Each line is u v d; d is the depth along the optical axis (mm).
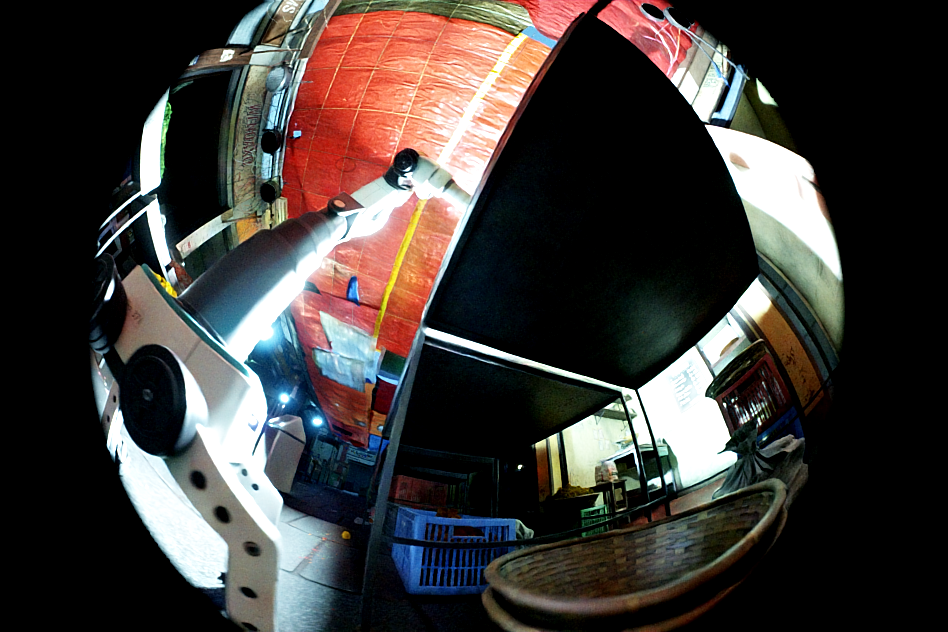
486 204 459
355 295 2982
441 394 1116
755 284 538
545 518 1293
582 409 1252
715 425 1383
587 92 250
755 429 161
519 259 555
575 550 278
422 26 722
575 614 51
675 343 766
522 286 614
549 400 1145
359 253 2509
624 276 561
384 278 2748
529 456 5299
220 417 119
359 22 567
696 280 527
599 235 485
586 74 218
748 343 718
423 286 2765
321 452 10233
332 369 4238
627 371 916
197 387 93
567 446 2037
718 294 547
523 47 872
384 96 1267
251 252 243
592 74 214
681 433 1818
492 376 976
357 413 6202
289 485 1374
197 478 56
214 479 67
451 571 404
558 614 58
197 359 117
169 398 53
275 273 282
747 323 628
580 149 347
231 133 962
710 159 246
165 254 459
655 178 349
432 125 1509
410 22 674
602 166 364
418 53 955
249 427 182
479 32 781
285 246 302
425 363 925
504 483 5513
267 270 266
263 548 62
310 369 4856
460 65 1062
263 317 268
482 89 1235
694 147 247
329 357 3982
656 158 312
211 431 103
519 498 4060
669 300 603
